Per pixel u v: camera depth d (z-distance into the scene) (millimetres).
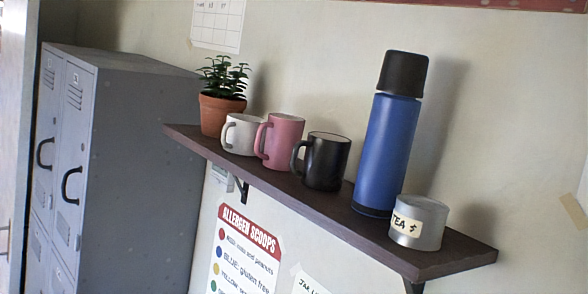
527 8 710
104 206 1294
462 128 801
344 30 1014
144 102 1285
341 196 877
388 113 758
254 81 1266
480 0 768
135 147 1303
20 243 1868
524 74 723
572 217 665
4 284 1998
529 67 717
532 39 714
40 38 2428
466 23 797
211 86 1154
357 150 982
